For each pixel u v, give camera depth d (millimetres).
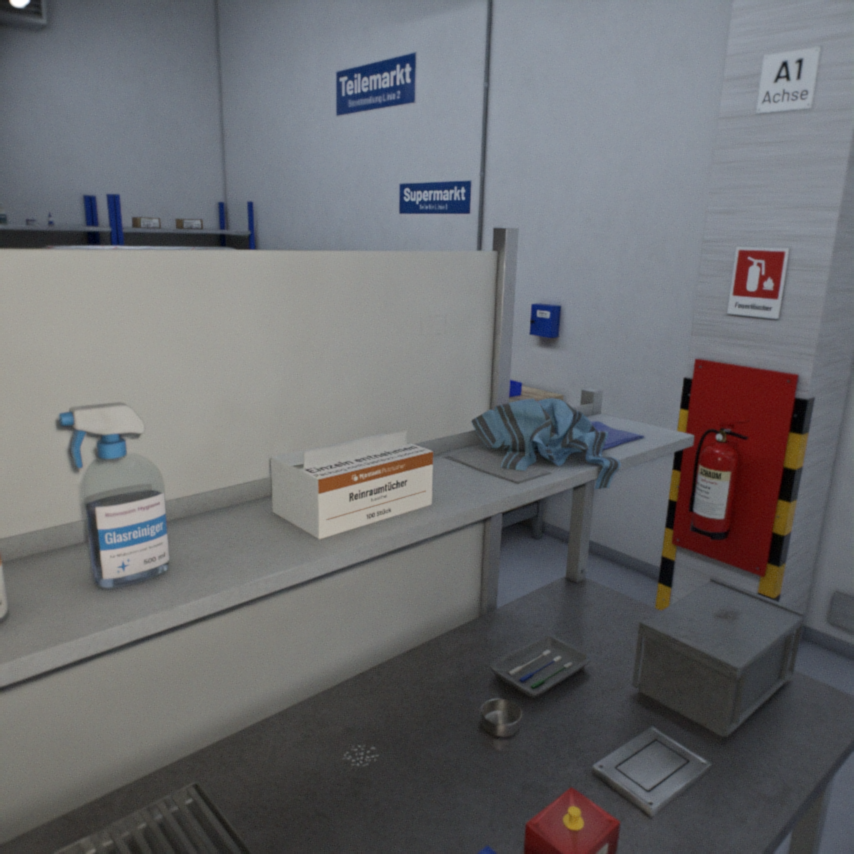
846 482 3066
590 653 1564
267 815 1109
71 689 1103
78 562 922
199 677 1254
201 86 6387
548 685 1408
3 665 707
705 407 2995
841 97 2462
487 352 1574
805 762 1255
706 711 1329
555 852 1002
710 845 1077
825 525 3159
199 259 1093
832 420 2947
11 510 990
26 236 5722
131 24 5902
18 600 826
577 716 1358
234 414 1190
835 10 2434
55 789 1121
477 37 4186
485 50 4127
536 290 4157
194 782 1131
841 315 2755
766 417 2811
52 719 1093
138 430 847
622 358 3798
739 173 2758
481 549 1710
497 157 4217
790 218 2646
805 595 3210
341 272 1271
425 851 1053
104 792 1179
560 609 1744
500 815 1122
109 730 1161
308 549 978
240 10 6049
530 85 3960
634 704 1397
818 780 1214
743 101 2705
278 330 1211
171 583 875
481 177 4303
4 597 782
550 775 1208
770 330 2764
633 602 1788
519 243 4196
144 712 1196
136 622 793
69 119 5748
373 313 1339
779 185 2657
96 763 1158
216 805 1087
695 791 1182
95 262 994
